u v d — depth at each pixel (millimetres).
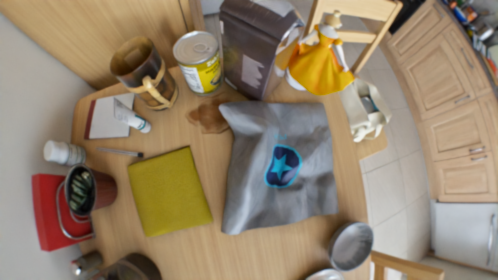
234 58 243
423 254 862
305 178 306
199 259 269
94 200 215
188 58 242
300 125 323
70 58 285
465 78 521
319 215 293
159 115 332
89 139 316
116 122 321
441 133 831
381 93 1228
